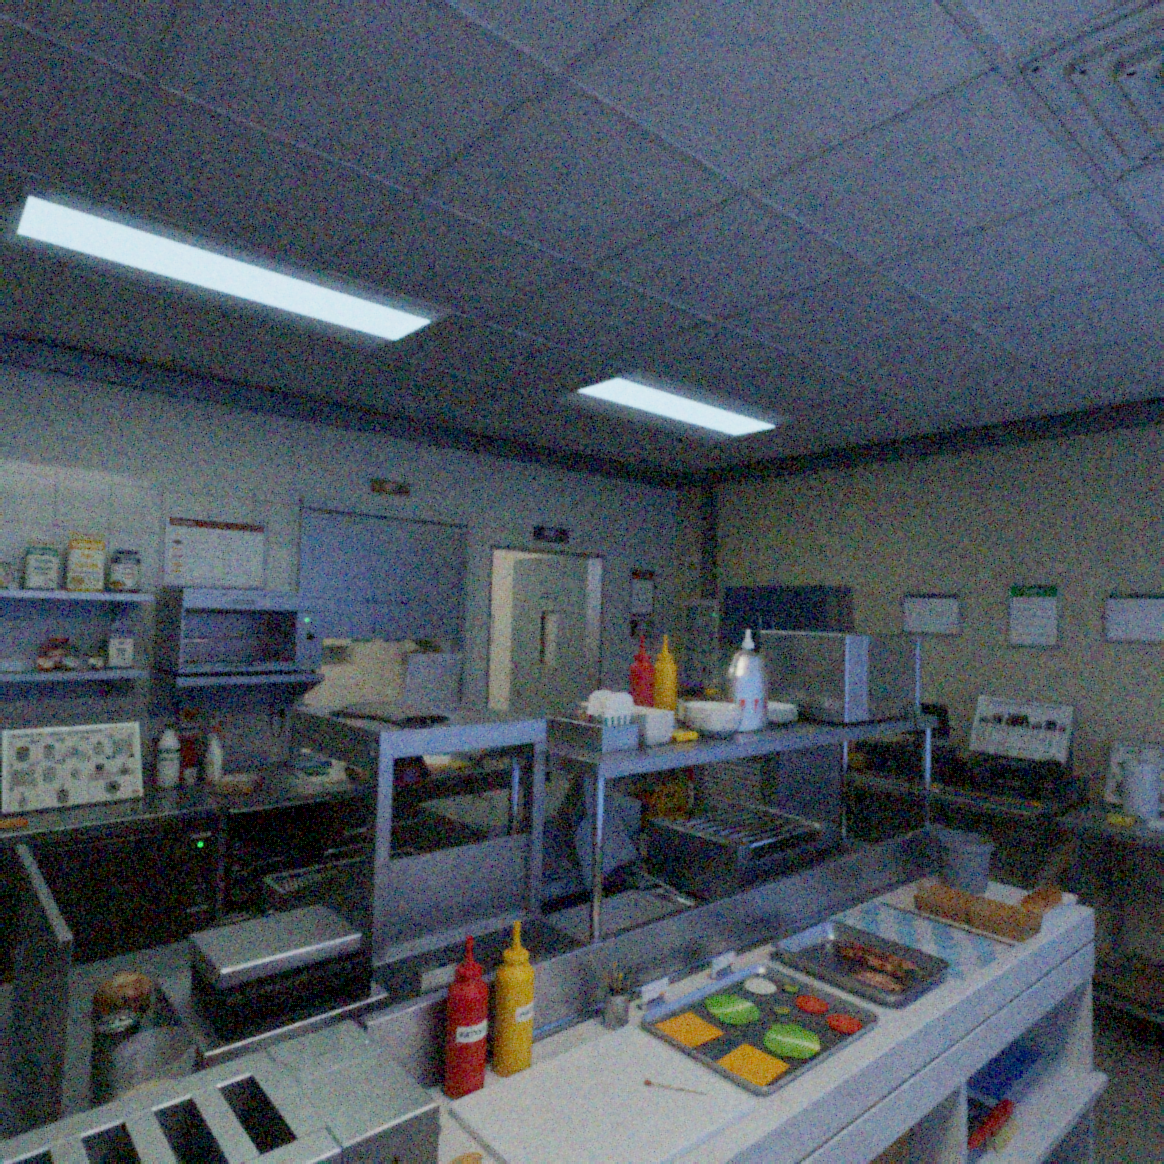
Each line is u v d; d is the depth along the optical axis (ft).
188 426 11.929
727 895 6.133
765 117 5.444
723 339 9.740
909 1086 5.031
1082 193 6.274
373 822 4.820
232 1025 3.934
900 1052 4.961
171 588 10.956
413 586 14.313
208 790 10.649
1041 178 6.108
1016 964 6.191
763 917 6.356
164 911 9.441
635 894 7.197
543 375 11.407
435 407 13.374
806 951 6.224
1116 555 12.174
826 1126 4.400
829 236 7.083
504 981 4.452
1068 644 12.610
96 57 5.057
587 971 5.103
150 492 11.574
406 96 5.332
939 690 14.122
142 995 4.924
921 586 14.458
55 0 4.611
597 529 17.446
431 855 5.096
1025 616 13.089
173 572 11.748
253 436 12.556
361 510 13.578
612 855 6.483
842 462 15.620
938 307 8.553
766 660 8.055
